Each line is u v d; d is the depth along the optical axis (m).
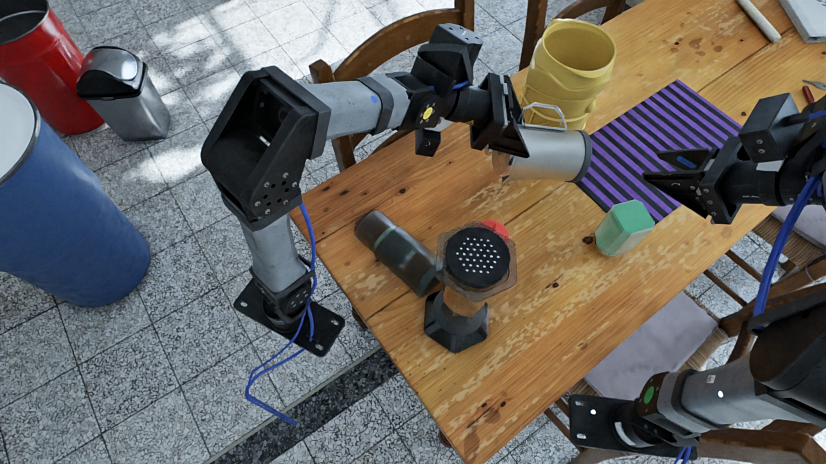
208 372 1.511
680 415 0.564
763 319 0.424
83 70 1.656
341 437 1.424
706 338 1.083
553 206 0.914
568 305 0.816
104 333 1.568
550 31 0.859
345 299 1.637
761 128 0.509
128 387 1.486
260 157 0.458
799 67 1.110
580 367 0.765
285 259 0.611
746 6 1.195
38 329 1.572
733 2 1.224
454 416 0.726
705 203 0.626
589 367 0.765
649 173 0.671
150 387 1.487
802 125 0.533
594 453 1.161
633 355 1.043
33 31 1.596
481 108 0.694
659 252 0.868
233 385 1.493
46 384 1.487
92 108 1.923
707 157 0.630
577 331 0.794
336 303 1.629
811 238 1.214
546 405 0.736
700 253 0.868
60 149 1.203
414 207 0.909
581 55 0.920
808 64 1.115
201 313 1.606
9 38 1.797
